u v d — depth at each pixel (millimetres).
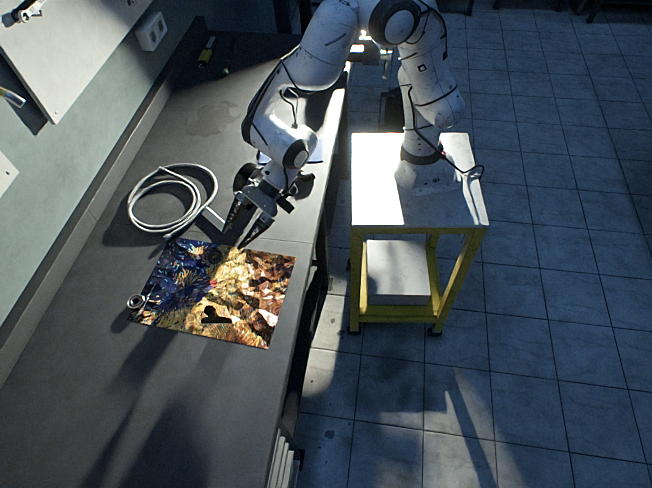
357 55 1790
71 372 1120
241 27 2646
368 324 2127
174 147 1610
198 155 1580
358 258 1503
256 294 1233
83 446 1014
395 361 2014
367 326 2121
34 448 1015
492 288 2218
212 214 1393
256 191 1209
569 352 2008
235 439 1010
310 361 2029
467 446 1793
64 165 1296
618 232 2392
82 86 1288
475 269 2288
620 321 2088
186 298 1233
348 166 2768
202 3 2093
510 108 3043
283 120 1677
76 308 1229
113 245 1354
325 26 880
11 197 1121
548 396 1897
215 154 1579
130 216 1389
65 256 1283
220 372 1105
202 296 1235
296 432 1849
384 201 1393
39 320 1207
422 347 2049
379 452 1792
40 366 1132
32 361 1141
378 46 1733
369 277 1916
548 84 3186
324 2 883
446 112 1095
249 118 1070
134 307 1207
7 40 1025
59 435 1030
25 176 1159
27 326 1166
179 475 971
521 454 1768
